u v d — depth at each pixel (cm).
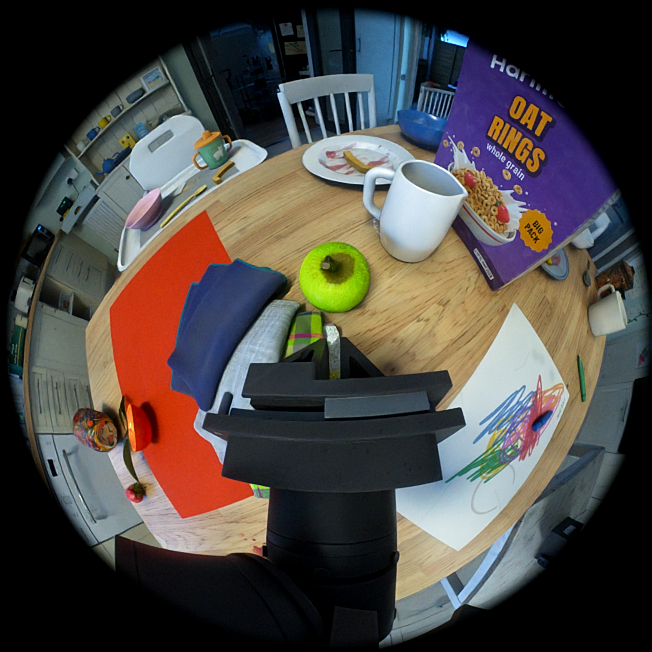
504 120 6.0
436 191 16.0
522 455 14.4
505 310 19.4
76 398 45.1
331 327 18.9
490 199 14.0
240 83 162.0
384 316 20.3
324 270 16.1
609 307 10.6
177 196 33.7
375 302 20.7
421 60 100.2
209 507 15.7
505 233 14.4
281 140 153.2
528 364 17.4
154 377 20.3
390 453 5.7
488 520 12.3
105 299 25.5
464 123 10.3
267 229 24.3
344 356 11.5
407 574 11.3
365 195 17.9
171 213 30.3
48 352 33.5
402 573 11.5
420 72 132.0
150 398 19.6
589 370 14.8
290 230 23.9
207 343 19.2
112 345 22.4
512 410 16.3
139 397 19.8
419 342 19.4
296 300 21.4
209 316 20.2
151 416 19.0
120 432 18.4
